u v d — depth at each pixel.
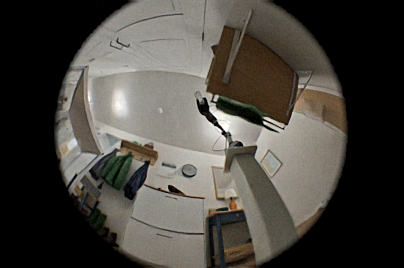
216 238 0.486
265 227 0.077
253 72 0.296
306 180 0.484
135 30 0.180
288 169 0.949
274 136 1.532
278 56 0.235
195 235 0.419
